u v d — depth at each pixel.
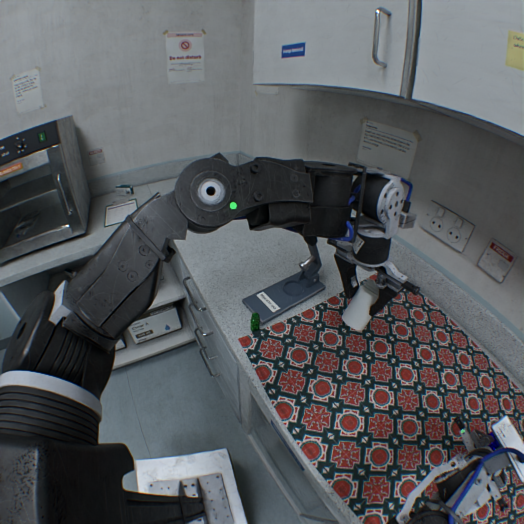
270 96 1.056
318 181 0.245
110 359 0.210
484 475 0.132
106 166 1.161
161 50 0.931
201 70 1.093
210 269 0.736
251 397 0.691
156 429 1.103
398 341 0.536
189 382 1.342
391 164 0.665
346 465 0.331
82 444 0.128
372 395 0.435
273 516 0.787
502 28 0.128
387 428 0.377
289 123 1.017
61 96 0.823
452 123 0.448
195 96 1.174
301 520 0.701
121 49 0.835
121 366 1.358
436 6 0.190
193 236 0.876
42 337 0.156
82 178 0.993
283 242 0.857
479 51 0.182
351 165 0.270
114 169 1.194
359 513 0.260
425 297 0.652
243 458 1.018
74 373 0.176
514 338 0.408
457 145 0.461
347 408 0.418
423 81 0.289
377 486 0.293
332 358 0.509
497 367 0.438
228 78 1.187
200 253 0.797
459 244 0.535
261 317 0.584
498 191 0.403
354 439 0.368
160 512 0.242
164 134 1.225
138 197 1.163
